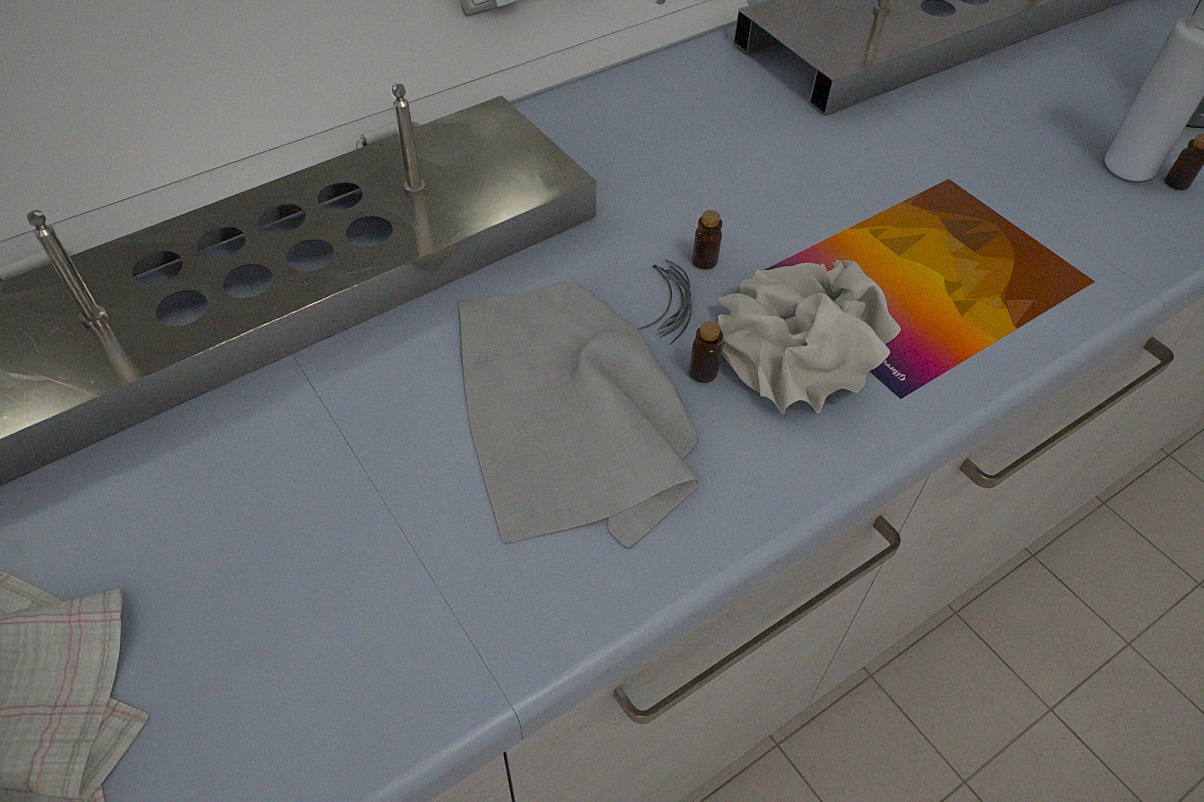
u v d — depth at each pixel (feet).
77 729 1.752
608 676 1.946
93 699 1.802
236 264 2.398
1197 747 4.726
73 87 2.587
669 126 3.050
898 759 4.656
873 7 3.291
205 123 2.721
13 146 2.528
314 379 2.341
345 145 2.883
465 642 1.909
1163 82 2.672
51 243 2.065
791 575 2.653
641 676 2.474
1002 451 3.117
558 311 2.489
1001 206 2.828
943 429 2.284
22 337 2.224
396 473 2.167
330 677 1.856
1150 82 2.714
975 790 4.569
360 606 1.954
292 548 2.037
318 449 2.205
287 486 2.138
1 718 1.748
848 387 2.264
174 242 2.445
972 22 3.241
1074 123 3.110
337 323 2.409
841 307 2.354
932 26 3.218
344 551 2.035
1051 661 5.000
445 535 2.066
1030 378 2.396
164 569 1.998
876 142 3.019
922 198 2.842
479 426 2.252
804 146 2.997
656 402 2.274
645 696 2.623
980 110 3.146
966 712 4.814
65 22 2.582
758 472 2.191
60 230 2.573
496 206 2.565
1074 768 4.647
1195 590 5.287
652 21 3.317
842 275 2.410
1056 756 4.682
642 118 3.075
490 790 2.383
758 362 2.373
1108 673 4.964
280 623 1.926
